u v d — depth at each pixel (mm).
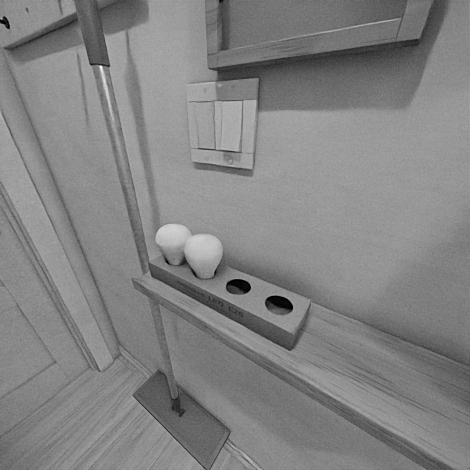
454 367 261
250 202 340
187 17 277
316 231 300
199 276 352
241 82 268
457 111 185
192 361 739
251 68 260
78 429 957
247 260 397
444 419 214
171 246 348
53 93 525
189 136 346
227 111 292
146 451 897
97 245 781
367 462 446
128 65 362
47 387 1028
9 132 627
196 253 314
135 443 918
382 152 225
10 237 757
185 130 352
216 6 235
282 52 220
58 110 545
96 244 783
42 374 990
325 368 257
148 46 326
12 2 439
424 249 239
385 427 200
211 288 328
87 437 933
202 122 319
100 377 1154
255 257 383
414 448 191
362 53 202
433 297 254
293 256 338
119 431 953
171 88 334
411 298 268
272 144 284
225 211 377
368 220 258
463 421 213
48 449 897
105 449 900
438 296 251
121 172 381
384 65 198
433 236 230
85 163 581
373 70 203
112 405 1040
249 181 326
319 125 246
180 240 351
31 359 946
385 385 241
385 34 176
